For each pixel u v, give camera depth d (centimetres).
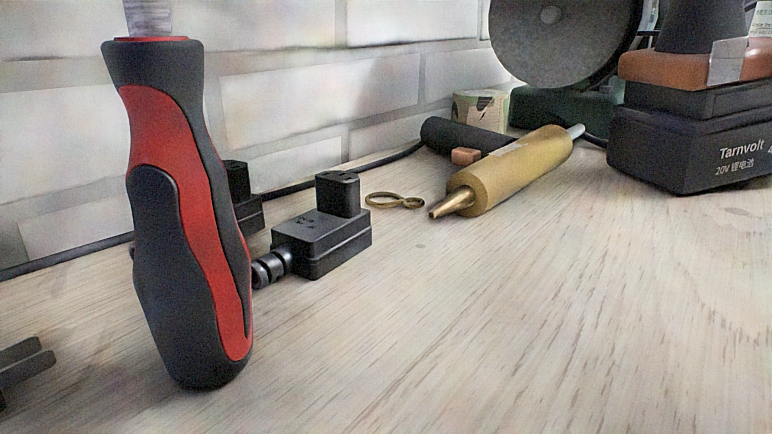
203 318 12.9
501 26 42.7
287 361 15.8
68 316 18.2
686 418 13.5
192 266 12.4
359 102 41.0
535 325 17.6
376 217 27.5
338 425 13.3
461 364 15.6
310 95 36.0
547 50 41.0
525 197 30.7
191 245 12.3
